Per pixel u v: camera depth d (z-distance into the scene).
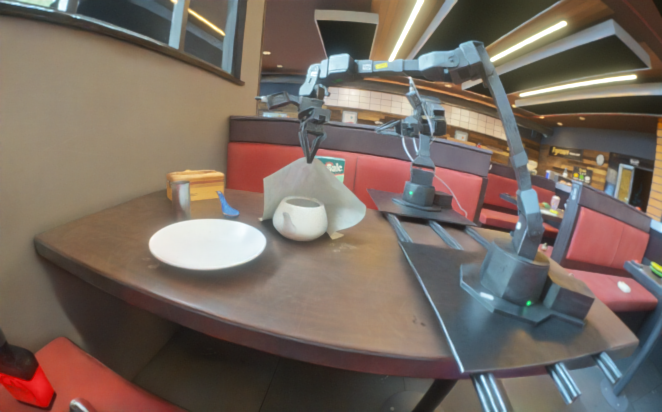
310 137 1.317
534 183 2.214
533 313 0.247
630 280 0.642
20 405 0.272
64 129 0.500
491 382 0.174
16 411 0.254
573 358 0.149
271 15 3.271
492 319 0.265
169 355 1.031
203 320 0.330
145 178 0.860
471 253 0.487
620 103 1.048
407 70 0.381
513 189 2.328
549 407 0.517
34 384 0.274
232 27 1.303
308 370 1.027
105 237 0.506
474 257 0.466
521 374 0.214
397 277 0.438
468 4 1.477
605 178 2.608
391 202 0.908
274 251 0.518
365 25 2.734
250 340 0.316
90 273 0.392
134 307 0.875
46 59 0.380
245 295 0.369
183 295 0.353
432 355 0.252
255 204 0.838
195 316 0.332
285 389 0.923
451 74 0.319
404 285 0.411
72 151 0.542
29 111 0.386
